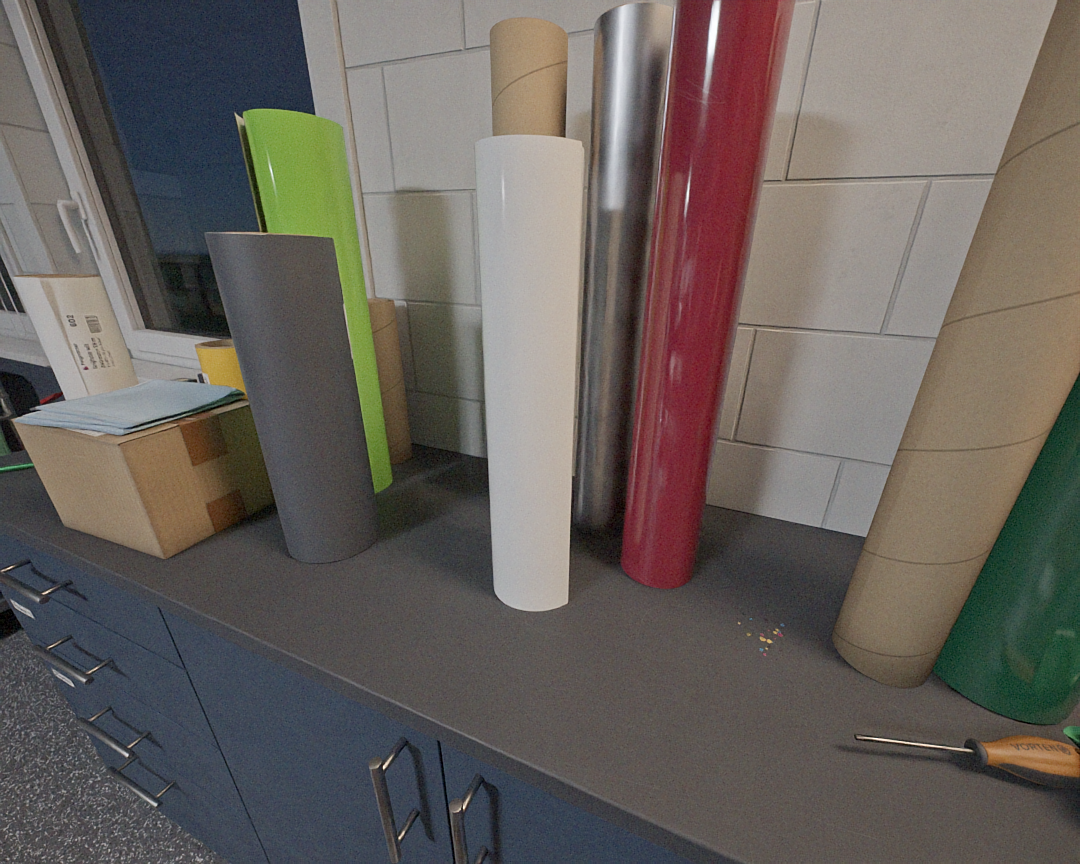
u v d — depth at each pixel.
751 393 0.666
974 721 0.406
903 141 0.506
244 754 0.679
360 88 0.727
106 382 0.699
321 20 0.699
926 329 0.560
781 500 0.707
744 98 0.358
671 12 0.423
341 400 0.533
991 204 0.318
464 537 0.649
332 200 0.589
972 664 0.418
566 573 0.512
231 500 0.654
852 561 0.621
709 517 0.718
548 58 0.467
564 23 0.589
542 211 0.355
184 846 1.070
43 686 1.446
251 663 0.548
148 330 1.354
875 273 0.559
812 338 0.610
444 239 0.766
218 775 0.770
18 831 1.088
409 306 0.843
